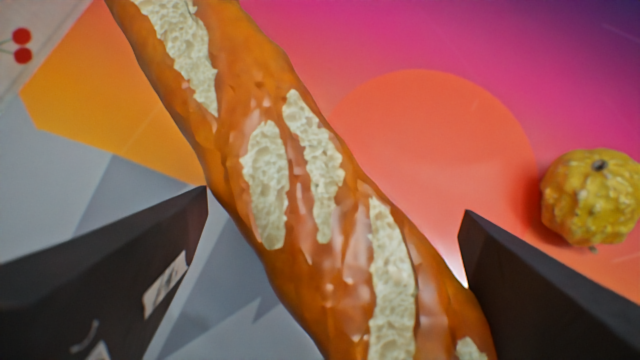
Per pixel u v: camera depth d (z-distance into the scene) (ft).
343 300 0.274
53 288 0.176
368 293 0.276
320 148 0.307
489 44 1.130
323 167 0.302
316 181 0.299
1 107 1.093
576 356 0.205
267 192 0.292
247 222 0.296
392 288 0.280
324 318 0.271
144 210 0.272
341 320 0.272
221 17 0.327
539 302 0.234
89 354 0.207
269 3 1.182
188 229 0.301
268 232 0.291
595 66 1.105
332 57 1.129
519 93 1.088
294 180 0.294
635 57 1.111
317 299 0.273
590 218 0.811
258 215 0.294
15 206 1.028
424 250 0.286
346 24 1.157
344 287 0.277
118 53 1.145
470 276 0.315
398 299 0.278
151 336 0.270
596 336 0.193
